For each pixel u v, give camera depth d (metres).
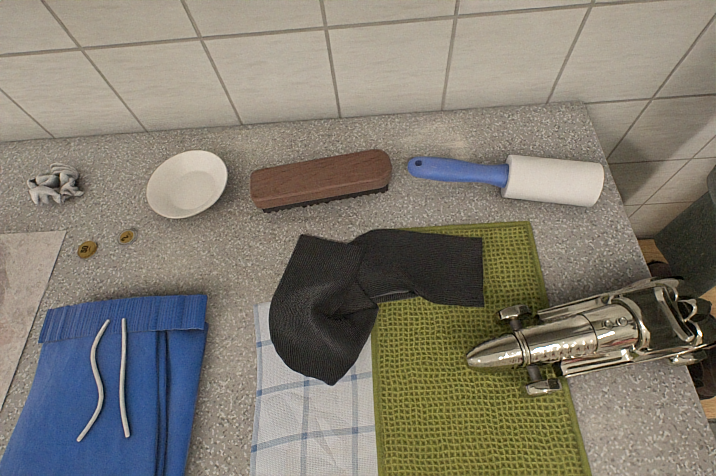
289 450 0.382
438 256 0.458
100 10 0.432
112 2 0.425
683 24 0.462
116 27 0.450
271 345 0.430
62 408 0.384
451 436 0.375
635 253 0.448
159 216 0.522
